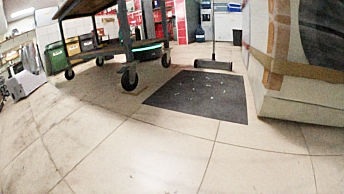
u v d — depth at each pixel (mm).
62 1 4066
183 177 316
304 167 222
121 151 414
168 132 488
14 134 436
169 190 284
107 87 965
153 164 364
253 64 662
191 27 2987
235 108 567
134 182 308
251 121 478
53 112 680
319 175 164
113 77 1178
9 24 2254
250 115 513
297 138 332
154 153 403
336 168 129
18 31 2828
